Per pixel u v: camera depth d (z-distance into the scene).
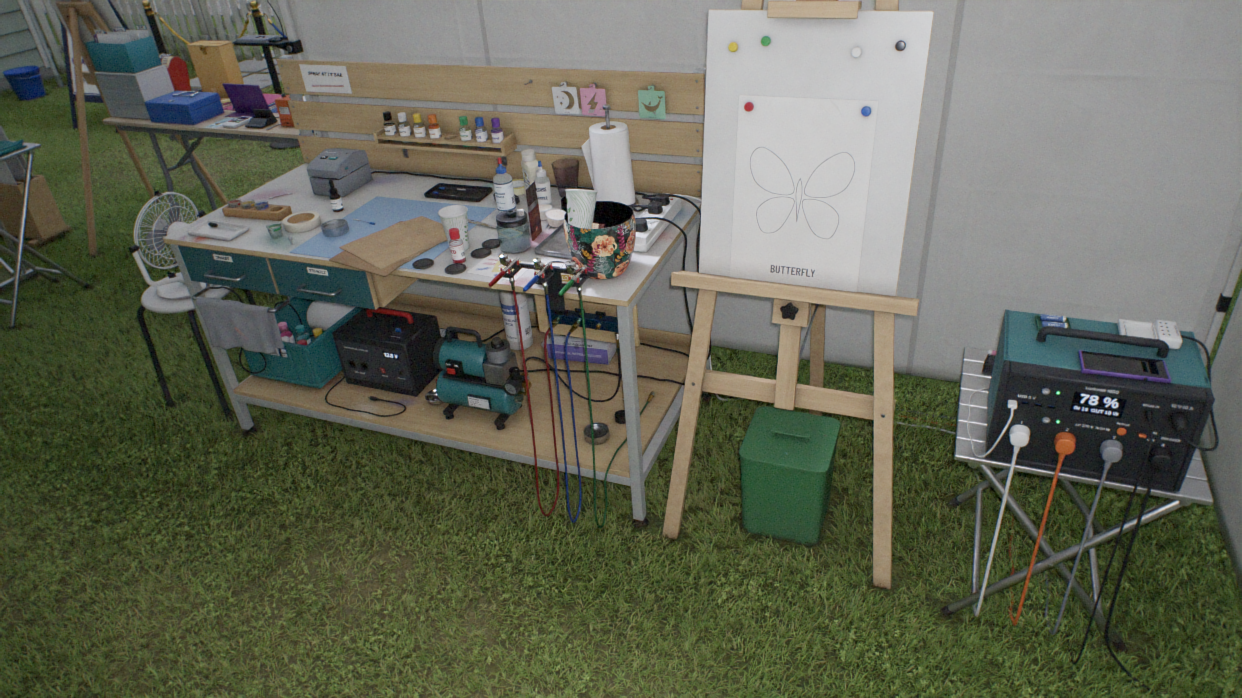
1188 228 2.246
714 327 2.977
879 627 2.038
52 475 2.754
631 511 2.445
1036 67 2.181
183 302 2.812
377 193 2.699
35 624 2.245
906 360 2.763
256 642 2.146
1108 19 2.069
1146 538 2.245
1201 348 2.396
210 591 2.305
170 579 2.338
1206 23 2.000
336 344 2.699
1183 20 2.013
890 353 1.924
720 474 2.559
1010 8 2.133
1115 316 2.437
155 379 3.257
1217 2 1.971
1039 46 2.154
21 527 2.574
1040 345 1.725
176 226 2.748
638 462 2.271
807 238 1.890
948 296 2.595
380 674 2.022
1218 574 2.131
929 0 2.191
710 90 1.852
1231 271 2.236
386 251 2.283
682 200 2.485
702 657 2.006
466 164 2.745
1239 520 2.023
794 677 1.958
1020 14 2.132
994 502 2.385
